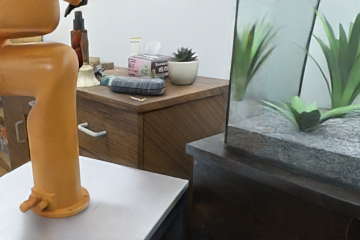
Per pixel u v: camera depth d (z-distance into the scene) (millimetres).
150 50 1025
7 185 734
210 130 875
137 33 1214
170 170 848
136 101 768
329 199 427
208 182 610
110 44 1378
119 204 619
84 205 610
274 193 499
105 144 912
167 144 819
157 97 785
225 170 570
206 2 930
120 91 869
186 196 685
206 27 946
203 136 869
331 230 444
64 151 571
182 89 840
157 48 998
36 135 567
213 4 911
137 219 570
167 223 612
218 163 567
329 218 442
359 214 407
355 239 427
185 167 870
